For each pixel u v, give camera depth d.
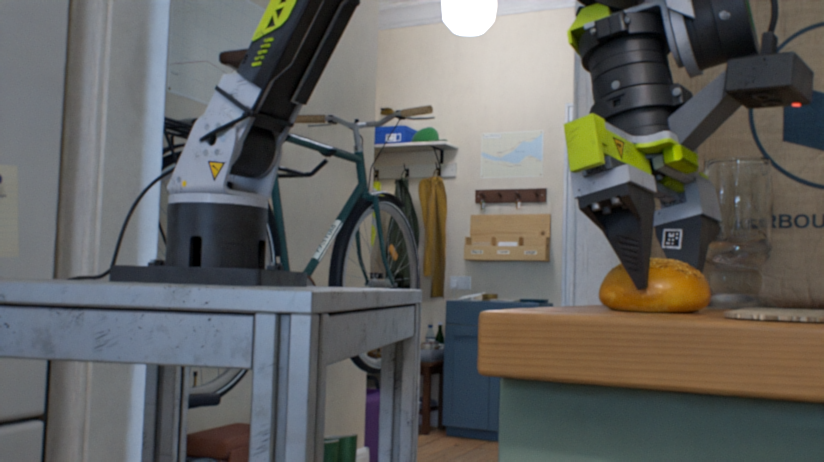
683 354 0.411
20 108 1.309
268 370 0.521
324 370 0.548
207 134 0.735
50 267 1.363
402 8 5.494
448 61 5.408
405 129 5.278
